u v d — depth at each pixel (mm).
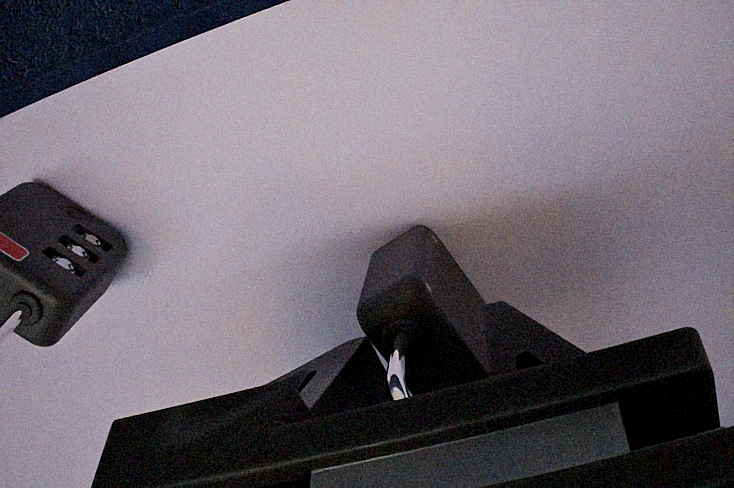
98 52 180
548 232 189
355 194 191
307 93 183
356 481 103
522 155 183
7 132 193
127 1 175
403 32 176
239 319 205
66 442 225
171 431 120
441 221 191
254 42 180
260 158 190
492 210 189
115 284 205
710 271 188
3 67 183
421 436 102
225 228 197
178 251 200
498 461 97
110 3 176
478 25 174
